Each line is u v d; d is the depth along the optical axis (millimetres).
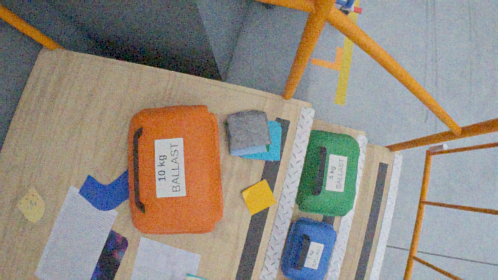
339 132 964
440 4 1471
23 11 731
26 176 755
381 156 1120
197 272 713
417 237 826
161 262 716
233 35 1260
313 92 1347
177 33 885
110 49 1192
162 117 673
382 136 1309
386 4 1458
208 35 868
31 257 708
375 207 1078
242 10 1302
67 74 820
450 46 1415
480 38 1432
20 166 761
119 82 815
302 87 1351
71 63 828
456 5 1474
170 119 670
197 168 652
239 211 747
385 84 1361
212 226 672
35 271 700
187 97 806
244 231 737
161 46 1031
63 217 731
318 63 1376
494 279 1169
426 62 1391
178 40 941
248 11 1432
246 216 744
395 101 1344
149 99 805
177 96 807
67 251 712
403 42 1412
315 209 839
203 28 812
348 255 1042
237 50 1386
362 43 410
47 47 819
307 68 1371
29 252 711
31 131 783
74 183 754
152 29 891
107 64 827
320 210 839
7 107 767
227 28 1101
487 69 1393
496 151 1299
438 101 1348
